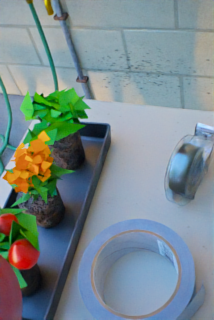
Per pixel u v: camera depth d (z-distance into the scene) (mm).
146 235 380
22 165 368
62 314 390
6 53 1657
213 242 402
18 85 1816
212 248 398
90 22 1370
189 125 503
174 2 1200
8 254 336
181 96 1522
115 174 481
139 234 381
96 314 338
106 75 1564
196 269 389
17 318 129
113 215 447
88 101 572
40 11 1406
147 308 376
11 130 1741
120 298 388
